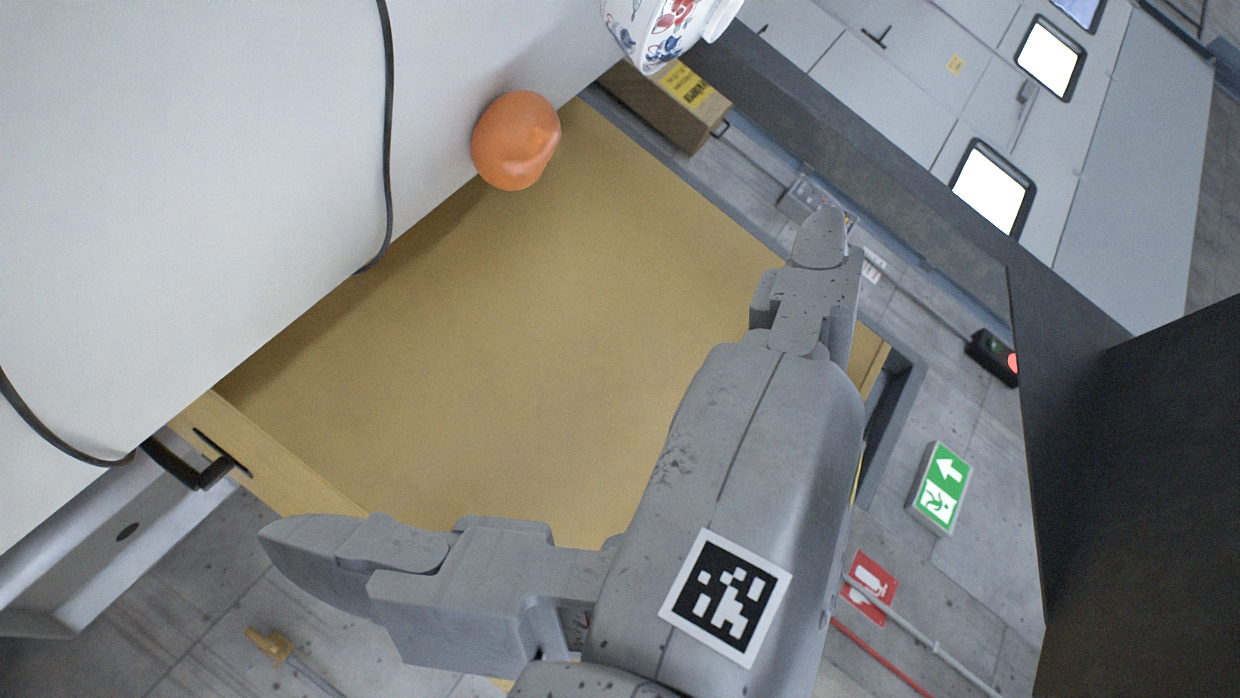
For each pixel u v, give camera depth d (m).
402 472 0.465
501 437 0.500
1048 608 0.390
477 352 0.522
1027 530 2.756
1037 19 4.642
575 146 0.648
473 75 0.376
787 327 0.154
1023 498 2.823
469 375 0.512
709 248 0.651
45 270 0.218
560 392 0.532
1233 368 0.397
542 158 0.420
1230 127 5.192
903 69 3.779
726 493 0.117
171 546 1.716
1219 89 5.439
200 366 0.338
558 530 0.485
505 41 0.381
